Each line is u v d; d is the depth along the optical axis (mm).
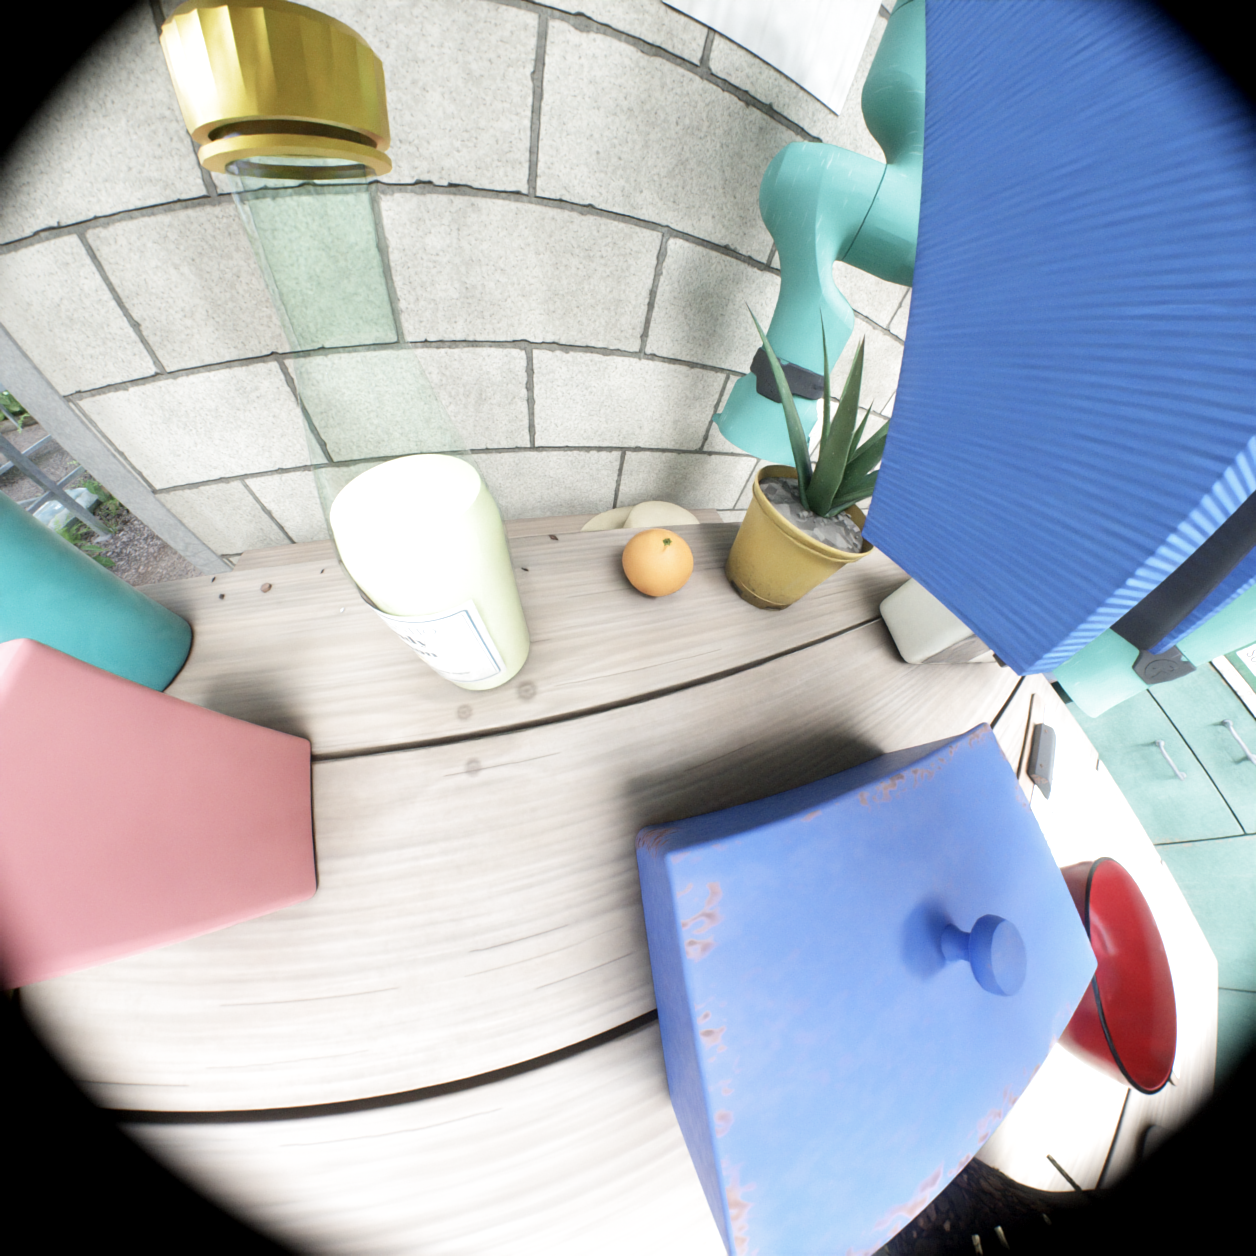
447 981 72
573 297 381
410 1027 57
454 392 432
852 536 194
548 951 89
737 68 180
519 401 486
